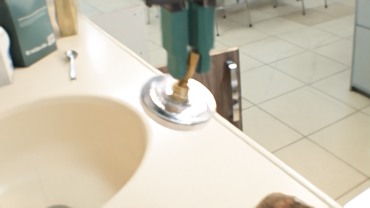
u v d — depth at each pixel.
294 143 2.073
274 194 0.407
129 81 0.839
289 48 3.261
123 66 0.917
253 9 4.401
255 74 2.875
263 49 3.292
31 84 0.887
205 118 0.404
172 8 0.346
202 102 0.423
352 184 1.731
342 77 2.696
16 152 0.819
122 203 0.504
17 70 0.982
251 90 2.660
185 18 0.359
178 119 0.391
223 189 0.509
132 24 1.621
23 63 0.985
